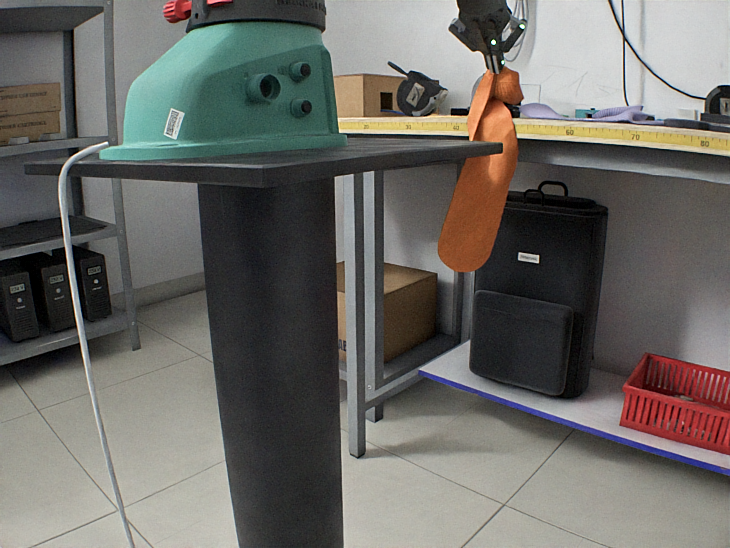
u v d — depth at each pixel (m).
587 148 0.789
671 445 1.020
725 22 1.006
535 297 1.239
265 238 0.468
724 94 0.728
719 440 0.963
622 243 1.322
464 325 1.722
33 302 1.703
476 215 0.894
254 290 0.480
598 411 1.183
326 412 0.543
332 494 0.576
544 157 0.842
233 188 0.459
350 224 1.162
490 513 1.100
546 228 1.187
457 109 1.352
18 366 1.783
